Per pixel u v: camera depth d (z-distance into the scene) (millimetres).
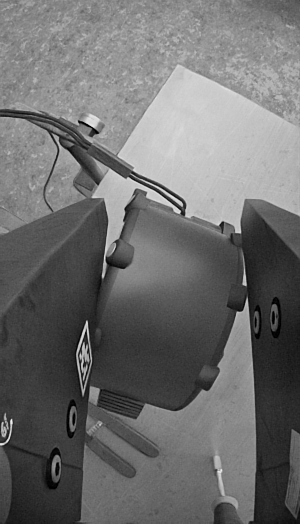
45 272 64
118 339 110
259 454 83
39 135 1352
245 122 451
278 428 70
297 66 1304
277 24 1318
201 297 112
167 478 436
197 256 117
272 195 445
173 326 110
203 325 111
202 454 435
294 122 1295
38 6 1390
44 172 1343
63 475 71
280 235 78
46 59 1369
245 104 452
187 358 111
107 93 1344
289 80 1303
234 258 122
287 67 1306
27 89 1366
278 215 95
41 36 1377
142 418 442
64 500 70
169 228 122
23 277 57
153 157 456
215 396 438
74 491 79
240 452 432
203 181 451
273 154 447
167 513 433
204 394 439
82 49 1361
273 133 448
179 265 114
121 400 127
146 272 111
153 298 109
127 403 128
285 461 63
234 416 435
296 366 63
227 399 436
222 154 451
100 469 441
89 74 1353
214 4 1338
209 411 437
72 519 74
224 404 436
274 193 445
